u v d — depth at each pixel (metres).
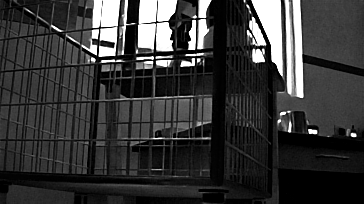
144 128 2.226
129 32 1.534
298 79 2.729
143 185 0.755
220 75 0.756
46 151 2.011
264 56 1.161
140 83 1.457
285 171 1.949
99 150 2.114
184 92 1.544
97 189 0.993
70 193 2.022
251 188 0.945
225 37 0.773
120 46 2.335
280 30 2.839
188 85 1.459
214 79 0.752
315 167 1.779
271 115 1.233
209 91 1.520
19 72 2.021
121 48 2.335
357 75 2.907
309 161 1.771
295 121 1.871
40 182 0.848
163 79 1.404
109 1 4.532
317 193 2.532
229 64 0.801
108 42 7.759
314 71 2.748
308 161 1.769
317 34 2.815
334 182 2.474
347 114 2.806
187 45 1.763
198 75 1.355
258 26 1.122
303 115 1.885
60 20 2.129
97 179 0.776
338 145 1.808
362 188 2.286
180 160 1.770
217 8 0.778
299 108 2.647
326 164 1.806
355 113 2.838
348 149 1.913
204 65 1.336
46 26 1.182
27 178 0.819
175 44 0.794
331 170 1.812
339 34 2.902
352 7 3.008
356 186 2.325
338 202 2.422
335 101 2.780
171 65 1.730
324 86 2.762
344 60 2.878
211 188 0.766
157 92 1.557
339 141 1.801
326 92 2.760
